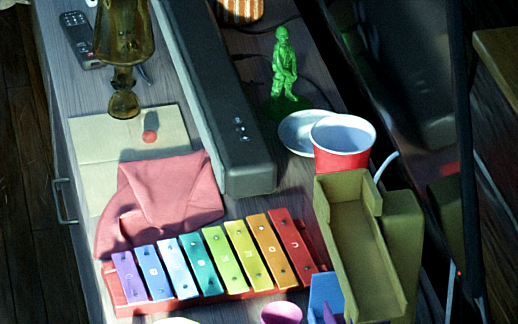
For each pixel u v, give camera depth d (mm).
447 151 1577
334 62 2652
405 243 1763
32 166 3339
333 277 1852
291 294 2090
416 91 1653
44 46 2603
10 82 3600
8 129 3450
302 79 2501
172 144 2361
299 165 2318
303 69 2524
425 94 1611
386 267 1710
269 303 1999
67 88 2494
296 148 2329
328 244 1733
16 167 3337
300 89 2478
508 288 1921
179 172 2294
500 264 1937
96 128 2399
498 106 1870
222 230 2153
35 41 3618
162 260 2118
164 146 2358
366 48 1883
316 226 2203
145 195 2239
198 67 2424
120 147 2358
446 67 1480
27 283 3035
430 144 1654
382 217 1742
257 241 2133
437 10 1453
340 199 1784
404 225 1745
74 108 2449
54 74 2528
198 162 2307
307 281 2064
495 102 1880
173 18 2544
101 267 2110
